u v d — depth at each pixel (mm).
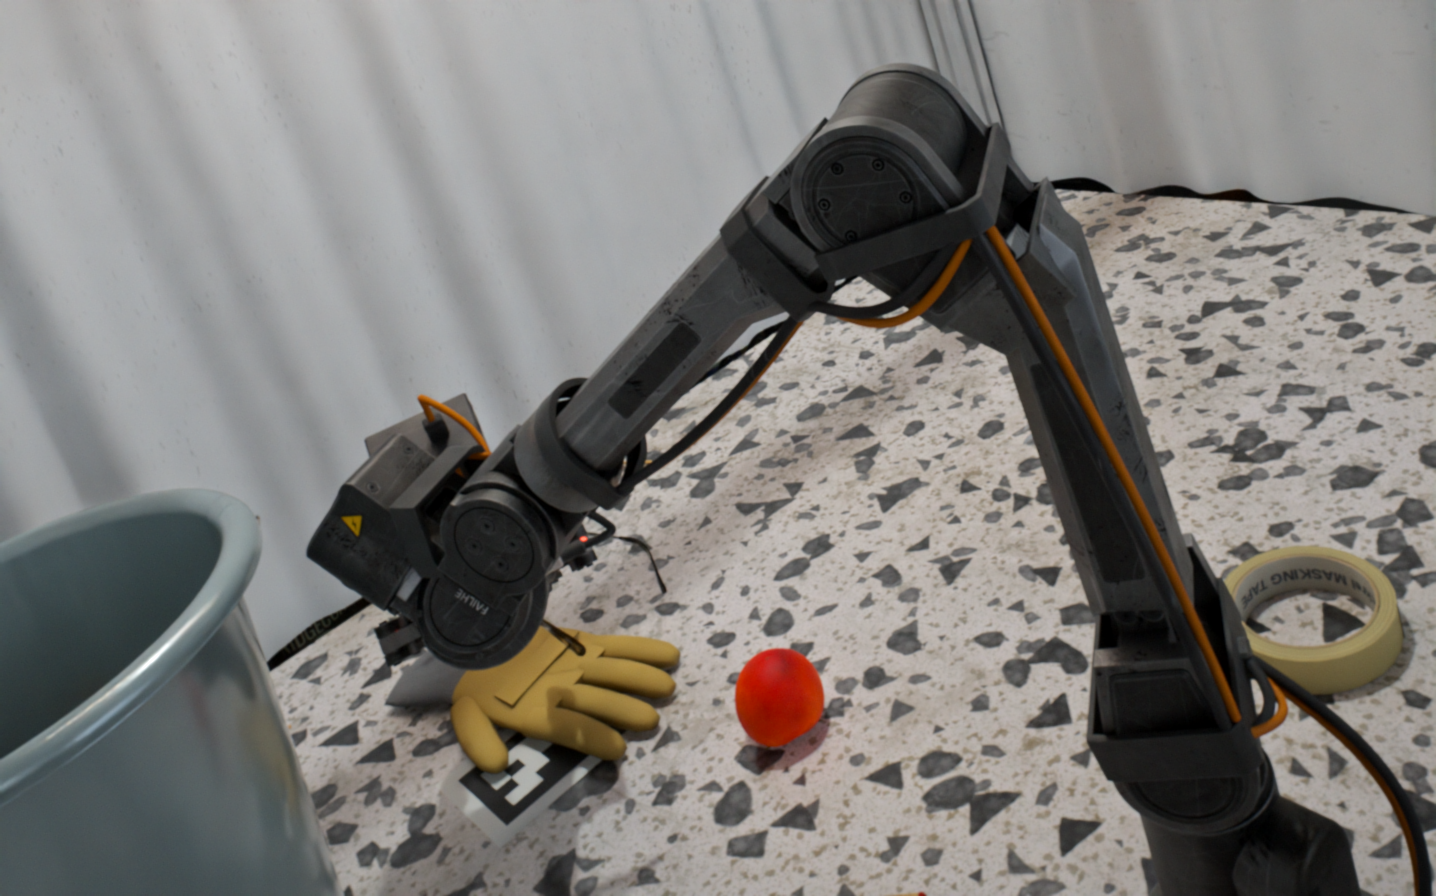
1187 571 545
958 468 1026
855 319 512
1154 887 618
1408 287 1077
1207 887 557
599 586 1023
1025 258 481
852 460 1087
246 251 1051
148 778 598
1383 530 810
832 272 501
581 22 1265
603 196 1277
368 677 1002
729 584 972
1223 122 1354
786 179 516
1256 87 1280
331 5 1110
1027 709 759
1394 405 929
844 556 960
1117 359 523
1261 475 900
